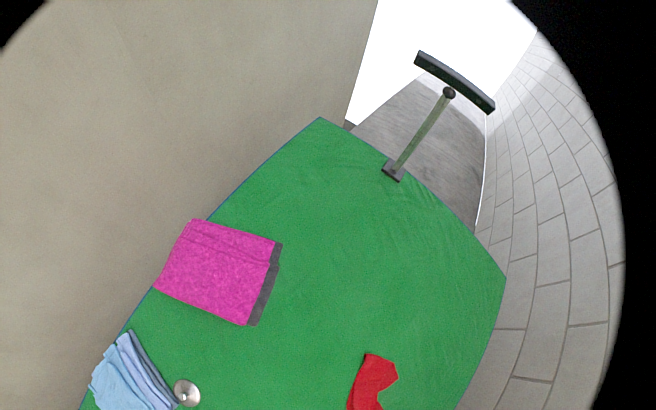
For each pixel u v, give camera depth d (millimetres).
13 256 168
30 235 198
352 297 391
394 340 367
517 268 581
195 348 371
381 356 360
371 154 476
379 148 1358
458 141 1443
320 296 393
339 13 330
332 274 402
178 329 380
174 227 635
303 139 487
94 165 267
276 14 258
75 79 118
